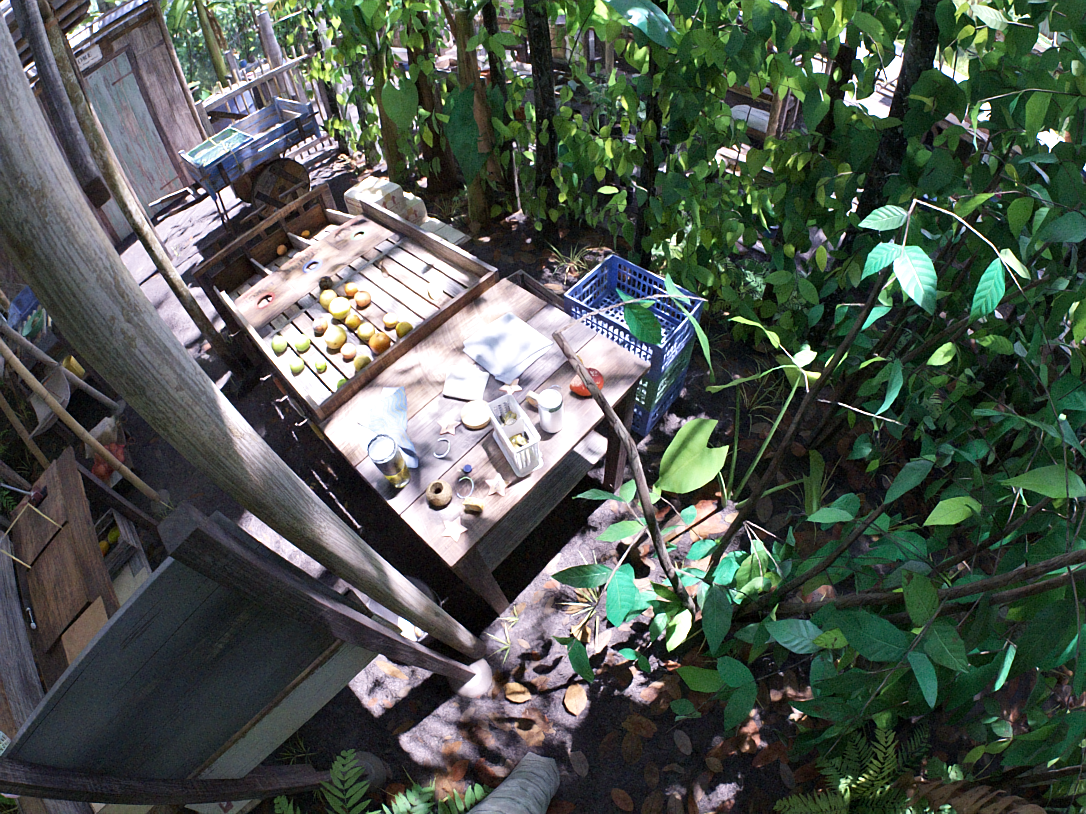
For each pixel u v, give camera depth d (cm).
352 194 295.2
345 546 71.1
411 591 100.0
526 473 131.7
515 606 189.8
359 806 102.5
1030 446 126.3
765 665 147.3
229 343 287.9
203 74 672.8
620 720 144.1
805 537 181.2
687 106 183.2
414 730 161.1
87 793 36.0
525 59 475.1
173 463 236.2
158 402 36.0
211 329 233.8
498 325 162.6
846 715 43.2
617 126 274.3
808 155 141.2
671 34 155.9
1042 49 155.6
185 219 403.8
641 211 249.1
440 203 356.9
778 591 107.3
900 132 128.9
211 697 61.7
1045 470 37.9
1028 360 44.8
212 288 223.5
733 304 222.6
